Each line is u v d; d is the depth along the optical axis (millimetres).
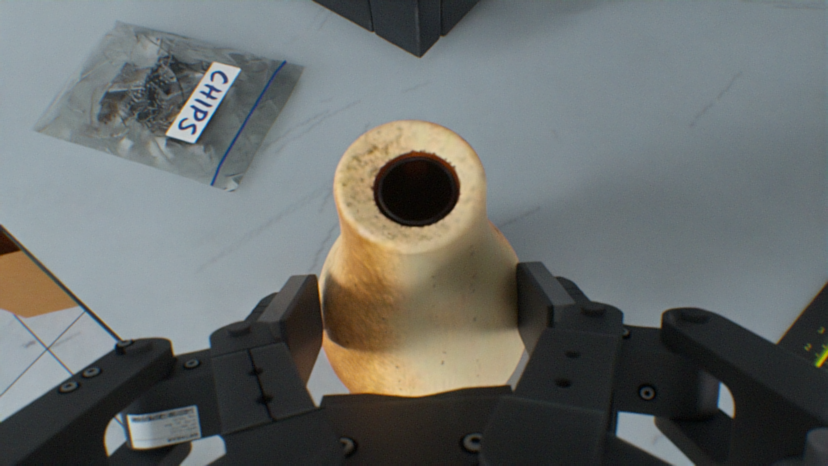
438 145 107
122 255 233
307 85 270
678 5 285
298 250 231
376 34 261
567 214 234
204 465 984
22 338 1101
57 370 1069
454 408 78
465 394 83
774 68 265
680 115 254
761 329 209
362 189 104
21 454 70
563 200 237
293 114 262
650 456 65
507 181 242
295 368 80
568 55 272
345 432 73
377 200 111
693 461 96
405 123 109
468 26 283
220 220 238
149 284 226
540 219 233
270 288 224
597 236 229
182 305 222
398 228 100
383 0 237
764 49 270
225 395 73
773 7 283
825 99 256
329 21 288
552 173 243
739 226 228
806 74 263
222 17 293
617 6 286
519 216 234
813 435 65
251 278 226
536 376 74
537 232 230
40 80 278
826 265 219
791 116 252
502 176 243
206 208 241
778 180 237
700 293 216
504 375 164
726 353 87
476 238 108
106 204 244
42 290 1007
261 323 111
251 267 228
